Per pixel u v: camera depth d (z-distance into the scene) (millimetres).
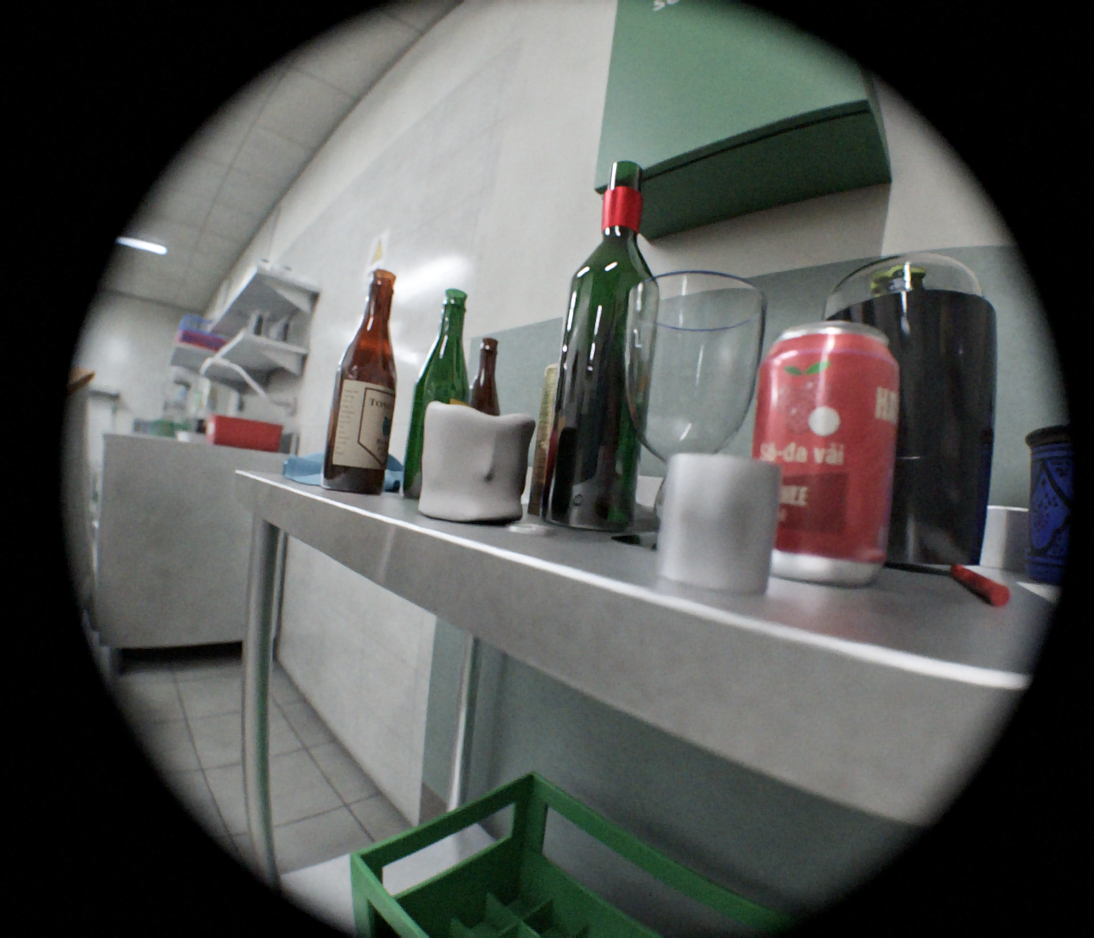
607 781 653
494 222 1003
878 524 176
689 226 648
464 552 195
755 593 148
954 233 423
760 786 508
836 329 183
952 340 259
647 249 707
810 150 454
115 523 1295
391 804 1054
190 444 1473
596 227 787
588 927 528
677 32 520
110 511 1281
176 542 1453
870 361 175
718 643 117
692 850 550
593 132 819
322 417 1608
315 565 1515
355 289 1539
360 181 1693
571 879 560
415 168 1343
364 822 970
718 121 472
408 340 1213
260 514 431
